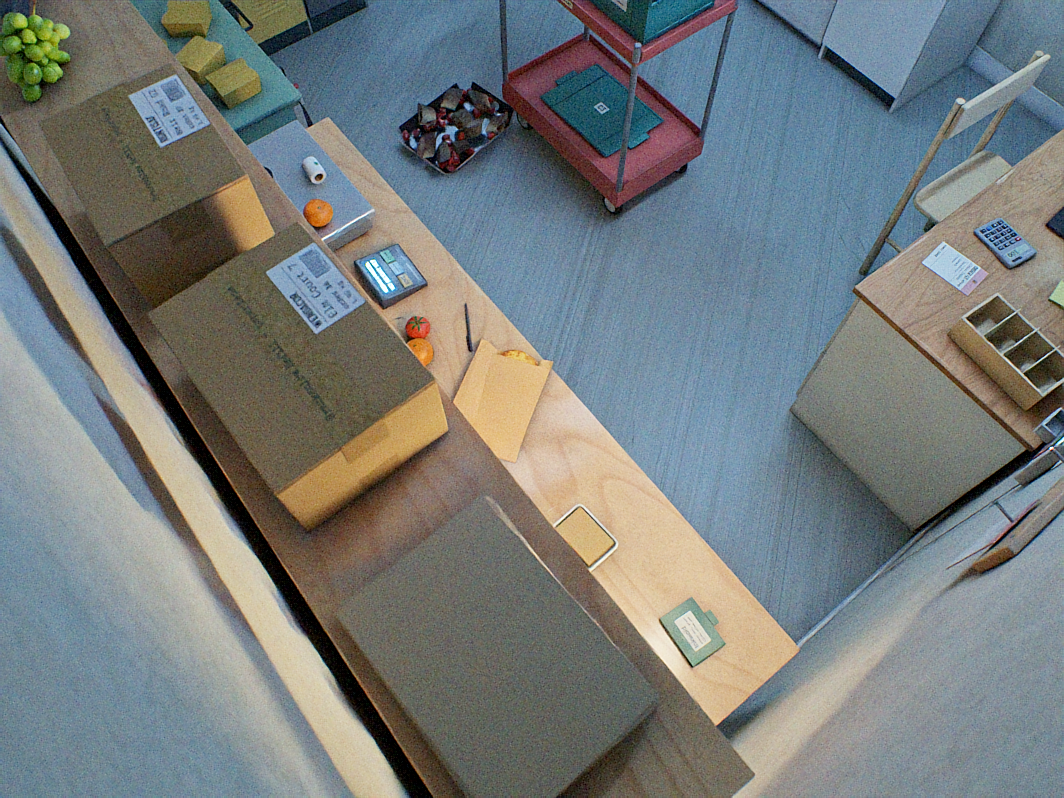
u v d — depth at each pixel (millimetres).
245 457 921
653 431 2811
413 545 876
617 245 3157
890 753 710
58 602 409
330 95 3513
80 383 832
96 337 1160
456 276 2014
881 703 913
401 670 788
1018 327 2072
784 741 1179
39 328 814
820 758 903
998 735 548
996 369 2035
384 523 887
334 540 878
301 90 3527
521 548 842
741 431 2810
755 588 2571
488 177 3308
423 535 881
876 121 3443
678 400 2863
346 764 844
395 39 3665
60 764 308
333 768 771
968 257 2232
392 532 882
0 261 844
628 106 2637
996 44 3437
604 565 1695
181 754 432
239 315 851
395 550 873
